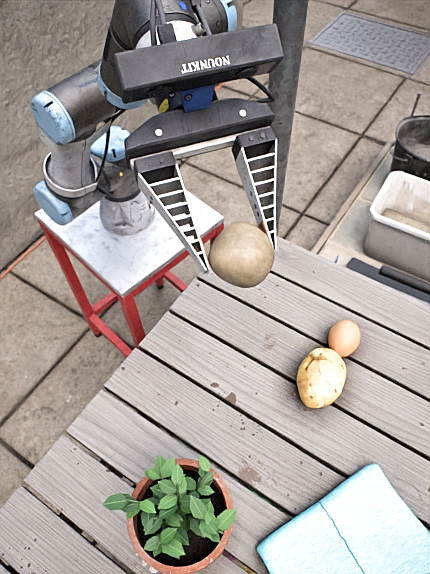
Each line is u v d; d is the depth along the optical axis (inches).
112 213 38.62
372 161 78.86
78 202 32.85
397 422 23.80
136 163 14.50
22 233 67.07
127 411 24.39
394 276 49.39
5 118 55.80
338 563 19.48
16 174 61.34
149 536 18.11
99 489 22.17
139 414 25.06
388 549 19.89
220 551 17.13
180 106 14.66
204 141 15.37
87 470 22.69
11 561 20.40
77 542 20.84
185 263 66.77
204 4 19.60
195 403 24.57
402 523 20.45
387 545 19.99
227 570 20.13
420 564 19.53
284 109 24.69
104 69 18.67
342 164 78.57
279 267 29.76
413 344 26.38
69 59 59.82
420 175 60.23
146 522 16.49
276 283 29.03
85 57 61.99
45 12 53.66
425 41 102.75
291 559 19.67
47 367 57.56
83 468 22.75
